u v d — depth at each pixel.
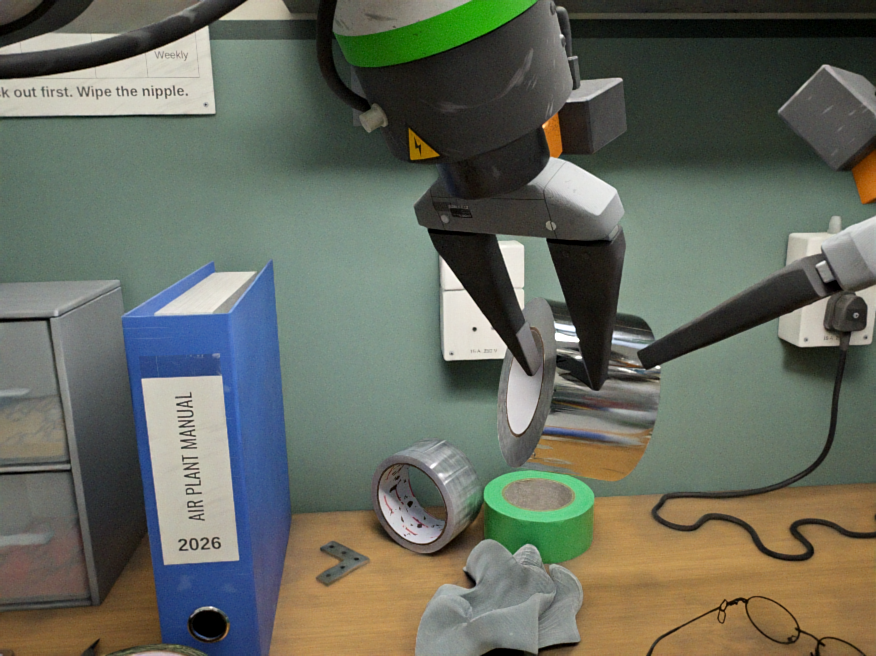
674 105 0.815
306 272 0.825
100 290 0.734
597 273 0.388
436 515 0.873
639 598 0.704
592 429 0.475
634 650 0.631
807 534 0.816
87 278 0.806
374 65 0.316
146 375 0.525
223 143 0.784
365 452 0.883
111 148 0.776
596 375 0.456
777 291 0.353
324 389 0.859
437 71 0.308
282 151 0.791
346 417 0.870
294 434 0.870
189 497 0.550
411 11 0.290
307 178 0.800
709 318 0.394
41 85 0.750
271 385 0.735
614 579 0.736
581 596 0.683
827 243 0.346
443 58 0.304
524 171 0.363
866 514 0.859
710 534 0.820
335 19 0.314
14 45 0.739
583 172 0.373
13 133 0.764
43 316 0.635
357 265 0.828
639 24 0.791
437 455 0.777
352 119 0.789
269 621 0.646
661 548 0.792
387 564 0.770
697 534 0.820
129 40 0.217
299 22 0.762
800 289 0.344
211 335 0.522
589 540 0.793
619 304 0.865
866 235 0.340
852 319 0.810
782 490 0.923
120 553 0.761
